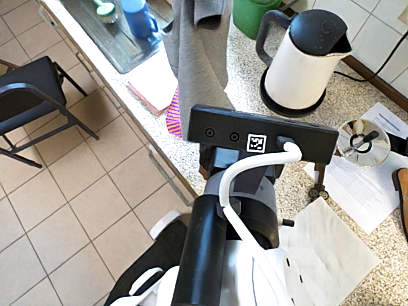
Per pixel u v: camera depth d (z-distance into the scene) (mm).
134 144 1652
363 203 591
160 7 839
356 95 686
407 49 574
